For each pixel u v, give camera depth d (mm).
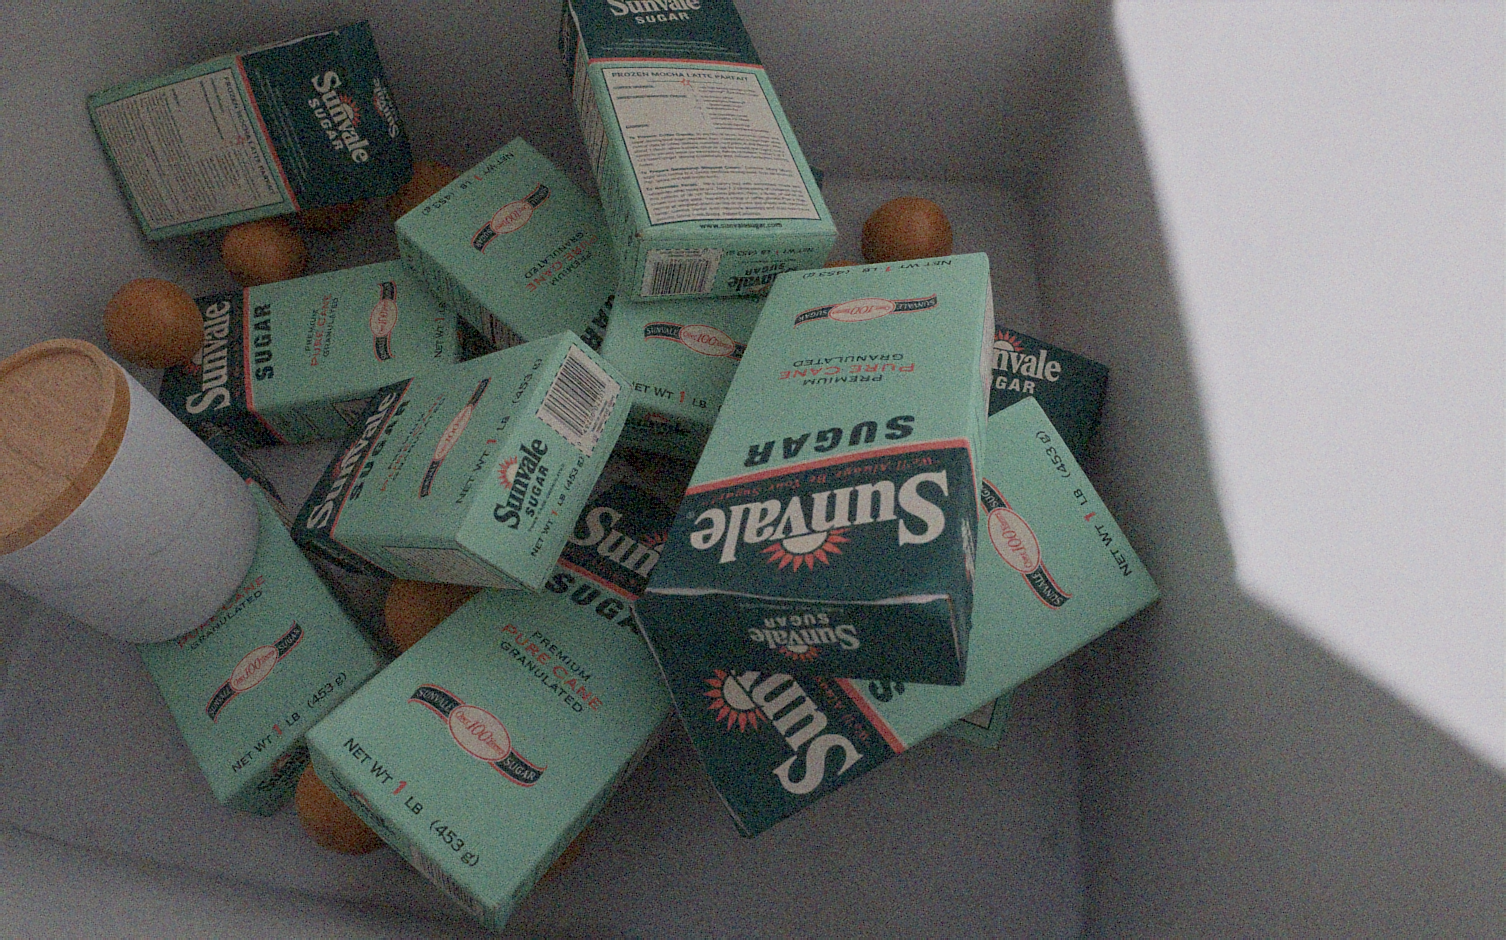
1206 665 262
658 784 367
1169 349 308
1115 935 300
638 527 371
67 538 283
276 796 356
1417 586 171
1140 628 313
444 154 540
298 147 441
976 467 268
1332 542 204
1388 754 174
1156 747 290
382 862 356
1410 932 157
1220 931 232
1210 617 262
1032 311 476
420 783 272
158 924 214
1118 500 345
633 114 362
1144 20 343
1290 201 231
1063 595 294
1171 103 315
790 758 279
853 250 506
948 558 221
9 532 267
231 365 439
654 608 245
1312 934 190
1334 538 203
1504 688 143
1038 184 492
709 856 352
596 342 411
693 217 338
